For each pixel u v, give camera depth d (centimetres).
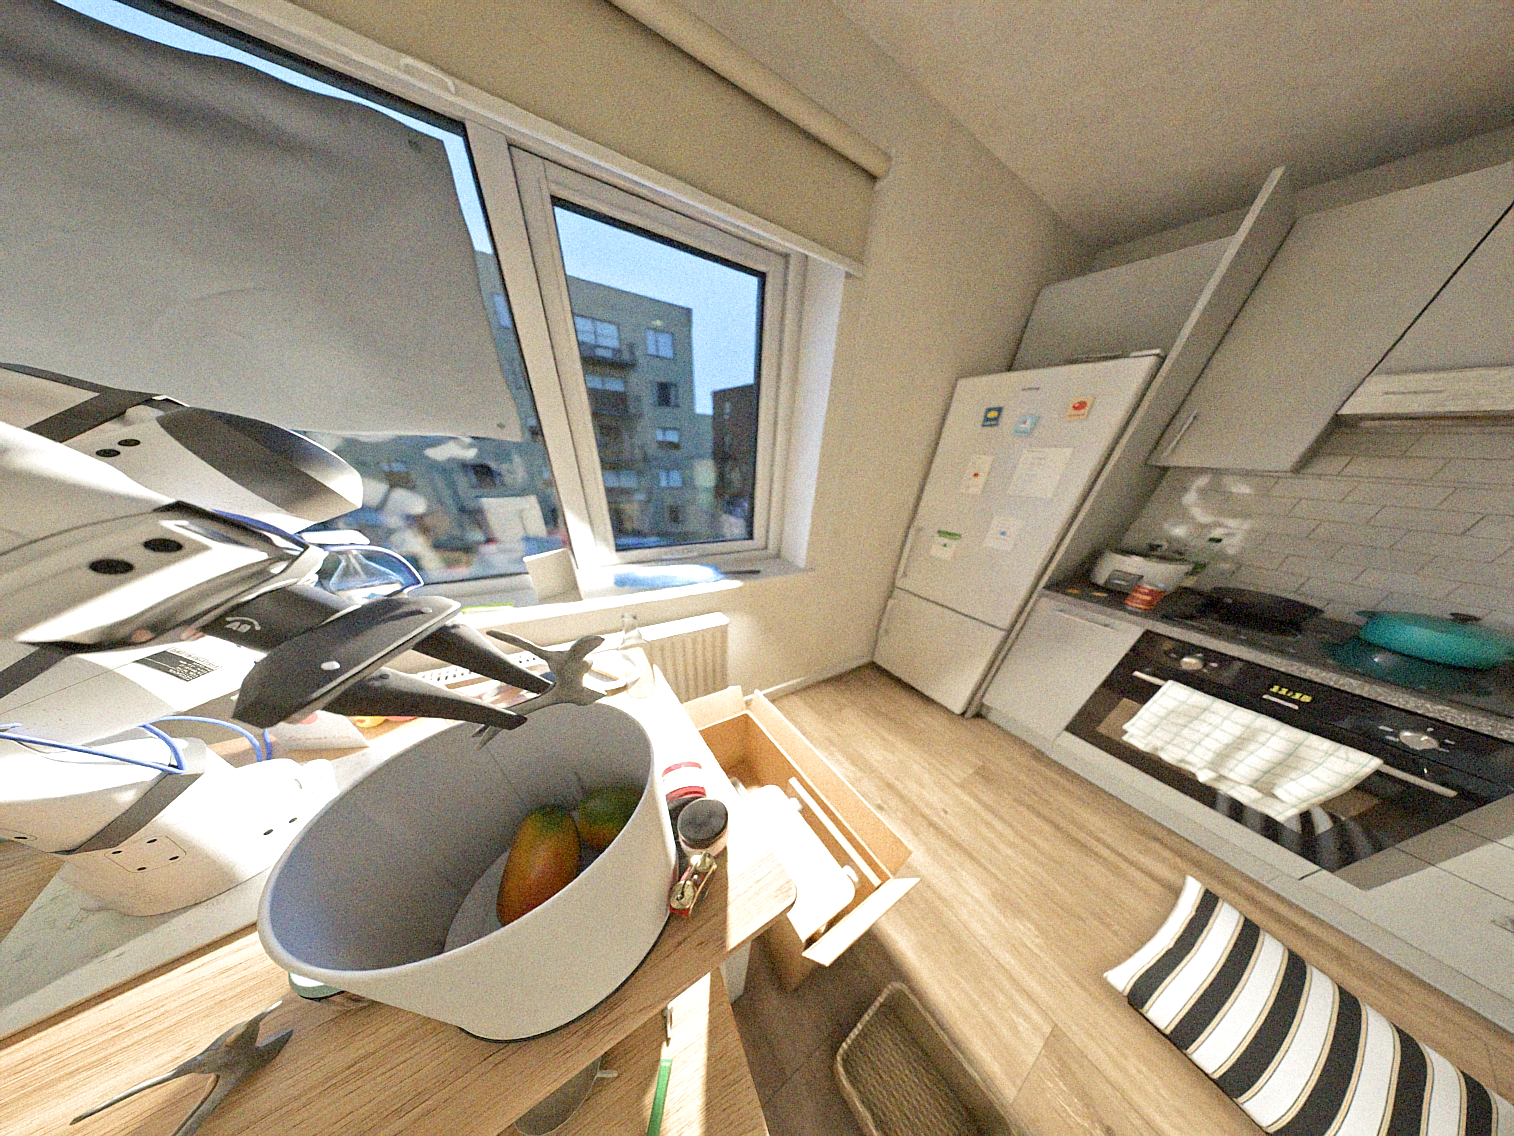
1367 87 75.0
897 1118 64.9
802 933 67.4
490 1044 33.2
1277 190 75.5
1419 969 88.6
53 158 47.5
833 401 109.4
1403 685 77.9
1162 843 116.9
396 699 20.9
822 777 92.3
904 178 88.4
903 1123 64.5
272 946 20.2
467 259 69.9
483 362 77.7
